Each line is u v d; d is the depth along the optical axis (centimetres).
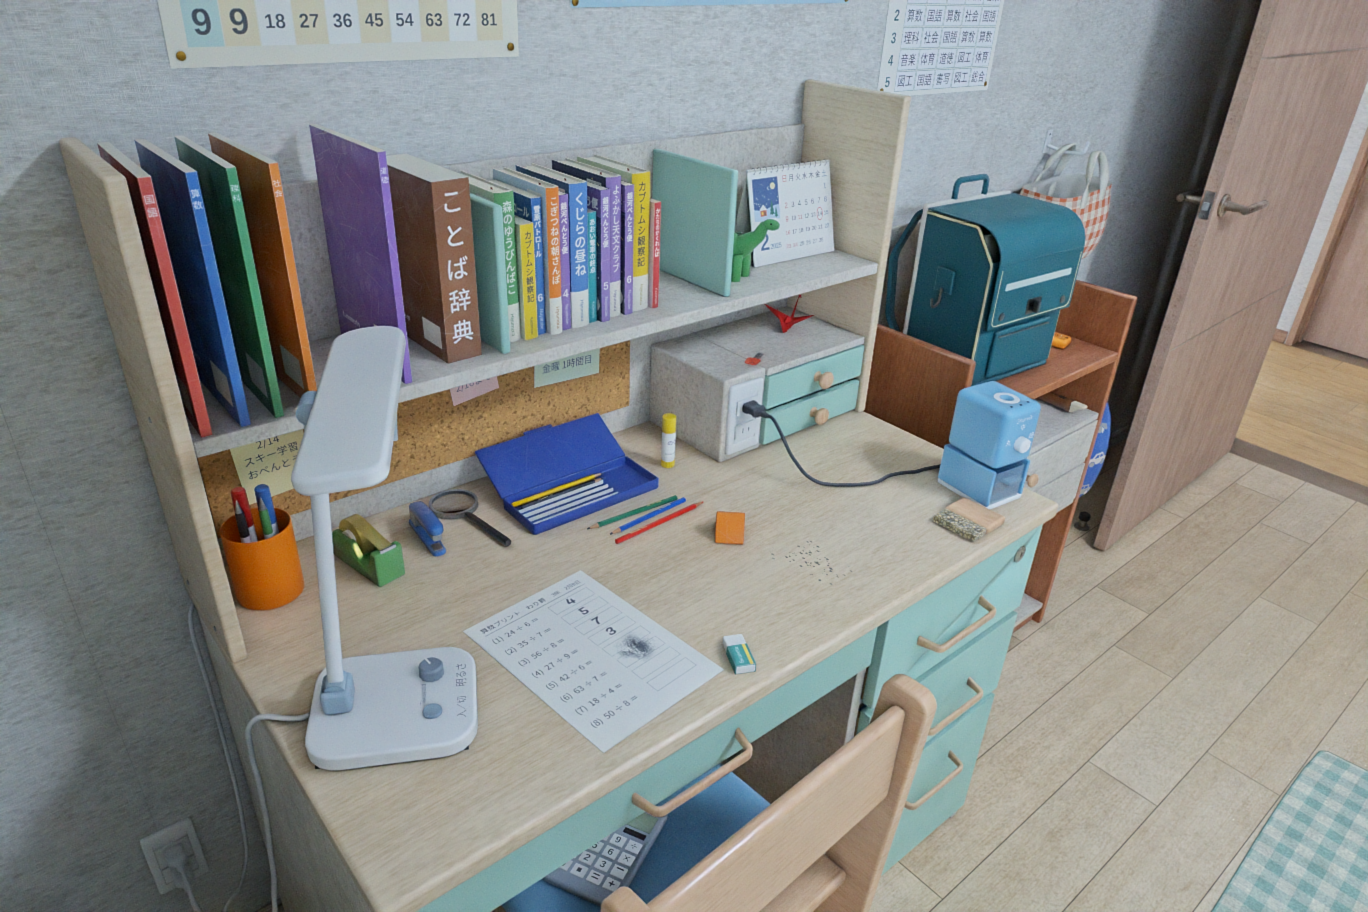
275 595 110.2
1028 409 131.3
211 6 94.3
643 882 109.9
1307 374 378.7
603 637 108.7
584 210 114.0
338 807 86.2
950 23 171.3
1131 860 169.0
